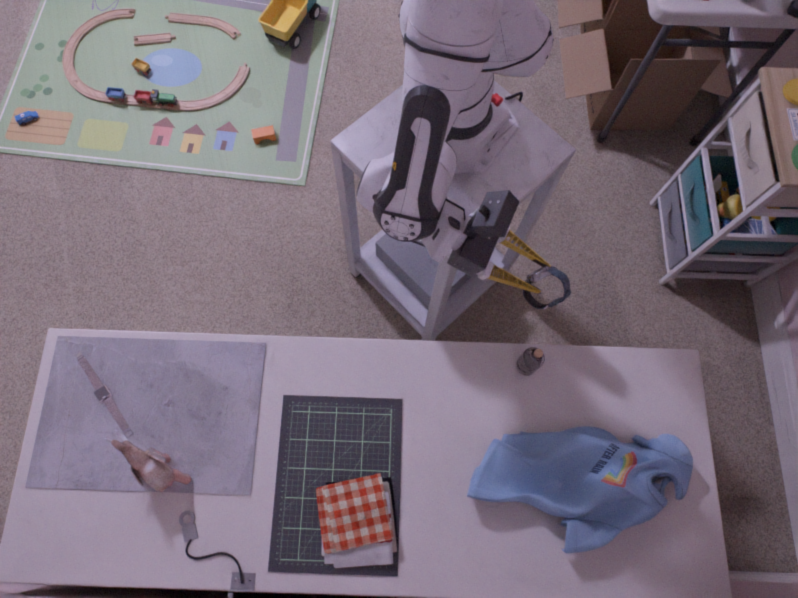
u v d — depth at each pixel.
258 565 1.015
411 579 1.009
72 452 1.070
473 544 1.027
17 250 2.083
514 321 2.012
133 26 2.385
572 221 2.131
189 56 2.341
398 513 1.040
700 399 1.109
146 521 1.036
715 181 1.834
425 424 1.092
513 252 1.806
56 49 2.348
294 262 2.075
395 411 1.096
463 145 1.211
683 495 1.010
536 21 0.927
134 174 2.181
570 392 1.112
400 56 2.354
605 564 1.019
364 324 2.006
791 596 1.354
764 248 1.814
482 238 1.019
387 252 1.817
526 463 1.029
